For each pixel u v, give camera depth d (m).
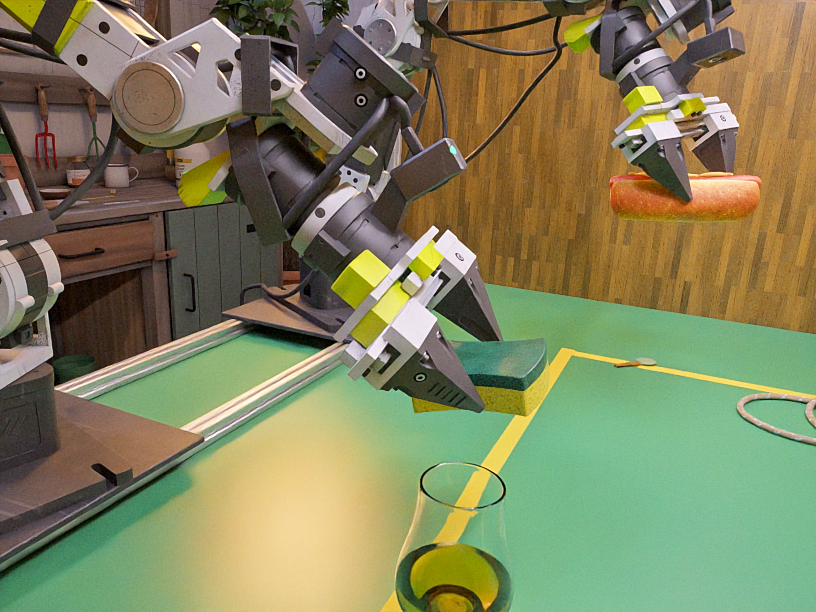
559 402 0.716
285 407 0.673
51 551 0.442
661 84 0.673
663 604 0.419
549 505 0.522
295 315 0.892
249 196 0.397
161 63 0.375
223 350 0.823
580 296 1.152
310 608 0.402
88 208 1.806
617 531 0.493
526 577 0.438
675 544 0.480
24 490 0.447
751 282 1.026
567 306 1.095
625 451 0.615
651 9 0.698
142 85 0.376
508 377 0.400
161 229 2.005
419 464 0.575
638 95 0.644
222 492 0.519
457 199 1.208
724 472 0.585
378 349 0.350
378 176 0.884
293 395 0.702
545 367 0.425
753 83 0.960
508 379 0.400
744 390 0.773
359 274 0.364
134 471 0.495
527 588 0.428
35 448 0.484
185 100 0.381
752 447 0.634
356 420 0.652
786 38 0.929
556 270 1.159
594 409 0.702
